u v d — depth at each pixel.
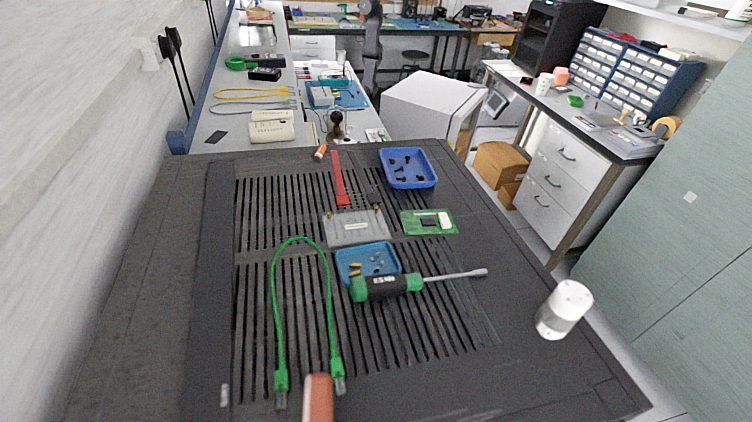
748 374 1.161
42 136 0.399
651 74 1.610
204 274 0.426
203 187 0.578
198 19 1.264
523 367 0.378
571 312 0.368
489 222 0.560
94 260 0.470
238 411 0.325
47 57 0.424
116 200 0.545
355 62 3.981
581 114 1.723
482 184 2.654
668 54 1.534
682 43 1.653
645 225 1.449
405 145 0.733
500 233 0.541
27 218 0.363
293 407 0.331
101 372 0.343
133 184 0.608
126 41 0.648
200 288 0.410
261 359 0.364
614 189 1.648
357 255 0.481
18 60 0.376
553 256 1.922
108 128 0.547
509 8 3.997
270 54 1.177
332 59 3.250
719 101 1.154
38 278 0.368
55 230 0.402
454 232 0.533
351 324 0.403
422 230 0.532
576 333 0.414
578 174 1.670
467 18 3.671
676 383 1.401
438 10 3.619
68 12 0.477
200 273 0.426
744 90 1.086
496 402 0.348
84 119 0.462
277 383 0.337
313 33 3.072
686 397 1.369
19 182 0.343
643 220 1.455
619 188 1.653
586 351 0.397
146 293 0.416
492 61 2.310
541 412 0.343
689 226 1.287
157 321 0.389
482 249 0.512
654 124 1.507
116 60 0.600
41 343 0.362
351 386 0.350
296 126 0.867
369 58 3.156
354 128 1.629
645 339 1.510
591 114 1.657
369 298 0.416
